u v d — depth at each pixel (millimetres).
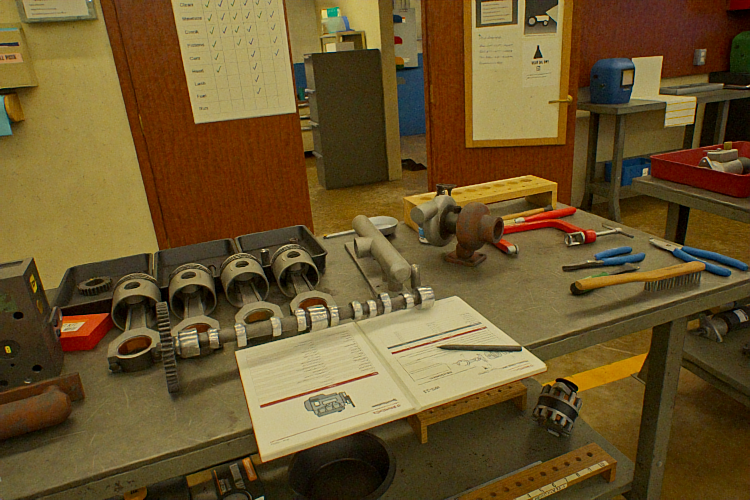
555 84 3317
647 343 2362
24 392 802
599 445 1478
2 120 2645
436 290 1115
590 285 979
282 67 3181
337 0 6153
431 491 1369
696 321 2507
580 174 4178
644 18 3854
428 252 1320
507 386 1629
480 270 1195
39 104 2830
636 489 1342
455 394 769
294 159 3382
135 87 2956
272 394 796
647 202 4254
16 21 2685
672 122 3668
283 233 1443
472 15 3270
